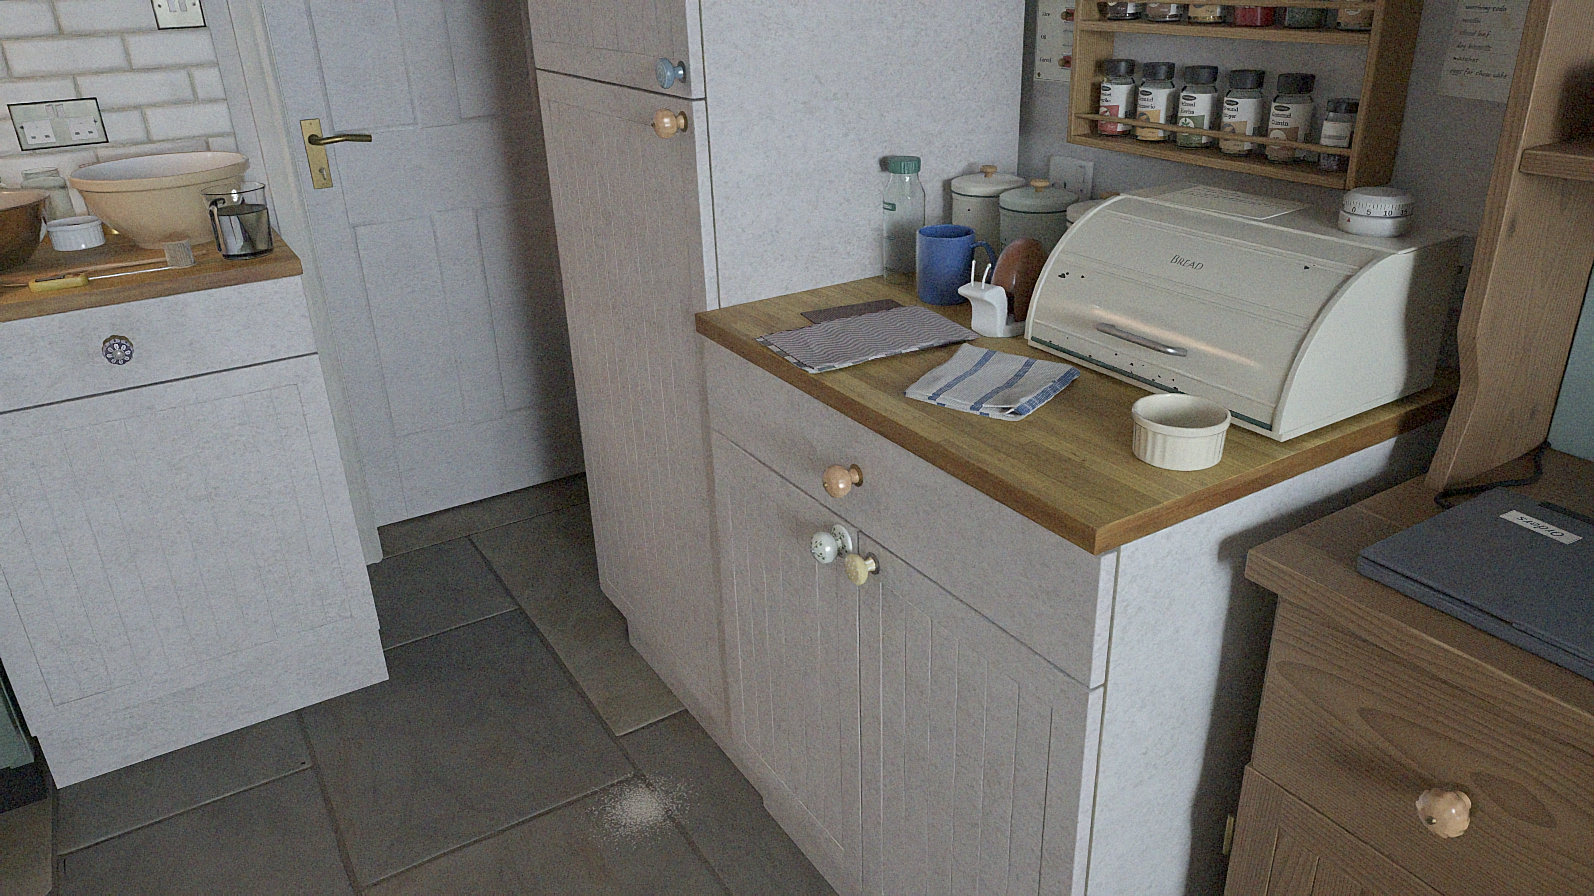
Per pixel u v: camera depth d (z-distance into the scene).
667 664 2.068
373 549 2.748
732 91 1.454
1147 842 1.165
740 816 1.920
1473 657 0.844
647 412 1.840
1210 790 1.199
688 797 1.967
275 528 2.036
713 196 1.491
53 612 1.886
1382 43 1.173
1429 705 0.900
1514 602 0.867
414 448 2.898
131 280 1.789
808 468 1.382
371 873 1.826
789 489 1.441
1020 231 1.523
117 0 2.120
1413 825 0.940
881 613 1.316
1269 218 1.209
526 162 2.803
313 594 2.115
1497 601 0.869
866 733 1.422
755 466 1.511
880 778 1.419
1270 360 1.074
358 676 2.275
